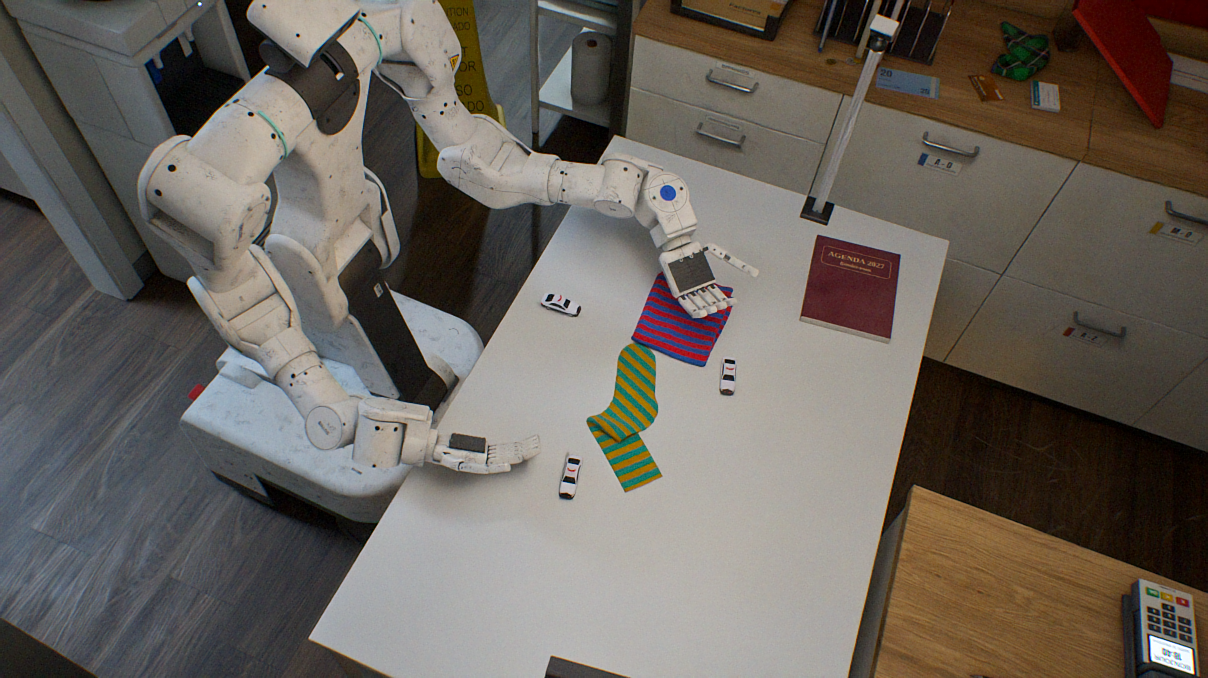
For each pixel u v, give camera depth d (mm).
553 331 1624
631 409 1531
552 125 3090
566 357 1592
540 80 3231
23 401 2349
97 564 2102
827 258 1738
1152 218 1860
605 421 1496
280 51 1167
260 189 1180
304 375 1400
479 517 1403
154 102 1938
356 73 1297
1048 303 2139
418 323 2096
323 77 1244
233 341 1405
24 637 862
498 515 1406
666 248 1560
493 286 2654
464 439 1421
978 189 1969
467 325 2102
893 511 2280
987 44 1985
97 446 2282
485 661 1273
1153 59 1891
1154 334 2088
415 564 1353
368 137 3009
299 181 1381
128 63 1854
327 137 1306
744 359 1608
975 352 2362
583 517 1411
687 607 1333
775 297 1697
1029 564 1430
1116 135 1821
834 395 1571
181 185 1144
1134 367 2189
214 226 1157
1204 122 1857
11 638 845
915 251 1785
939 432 2427
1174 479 2376
